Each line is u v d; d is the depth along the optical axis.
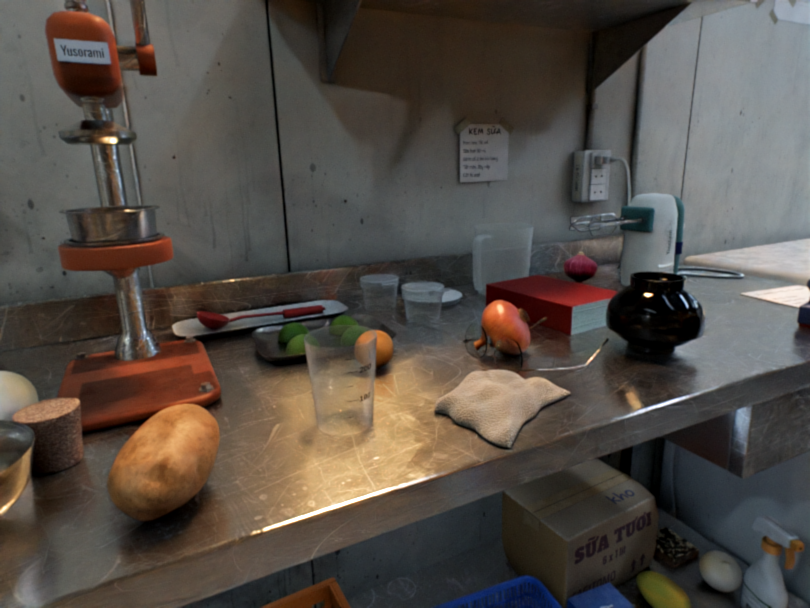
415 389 0.625
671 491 1.474
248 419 0.563
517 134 1.179
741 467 0.692
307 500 0.424
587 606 1.069
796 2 1.495
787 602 1.051
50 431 0.463
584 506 1.160
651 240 1.039
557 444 0.511
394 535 1.263
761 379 0.646
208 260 0.942
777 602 1.047
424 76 1.052
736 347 0.736
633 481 1.245
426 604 1.149
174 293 0.891
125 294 0.695
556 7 1.000
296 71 0.942
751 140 1.542
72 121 0.813
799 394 0.709
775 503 1.291
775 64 1.516
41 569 0.361
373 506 0.429
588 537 1.092
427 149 1.088
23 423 0.455
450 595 1.171
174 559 0.366
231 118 0.910
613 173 1.332
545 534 1.110
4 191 0.795
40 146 0.802
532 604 1.089
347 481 0.447
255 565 0.392
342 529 0.420
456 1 0.942
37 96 0.789
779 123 1.581
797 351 0.716
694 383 0.623
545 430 0.523
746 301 0.964
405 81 1.036
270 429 0.540
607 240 1.317
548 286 0.926
